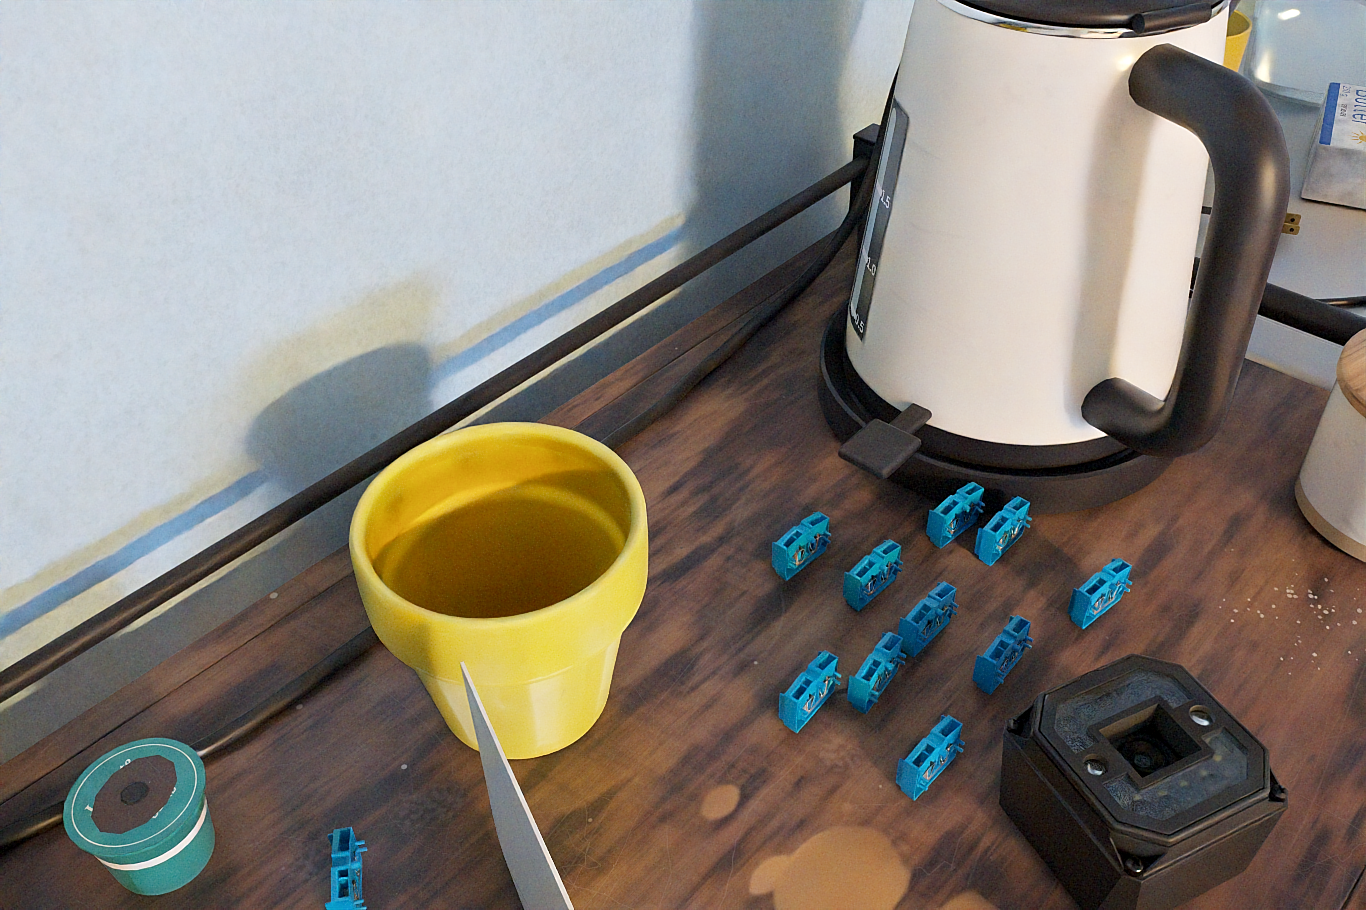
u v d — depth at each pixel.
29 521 0.477
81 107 0.424
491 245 0.597
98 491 0.494
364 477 0.531
